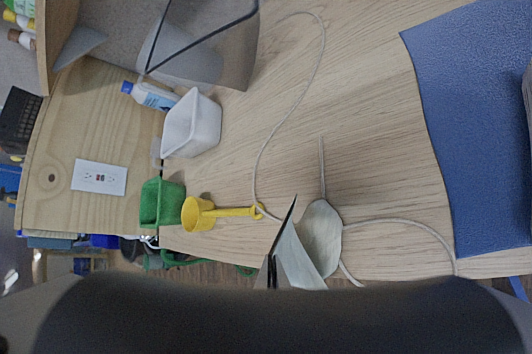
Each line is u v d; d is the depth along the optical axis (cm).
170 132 48.2
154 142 63.9
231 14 44.8
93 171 48.0
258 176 32.8
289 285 8.4
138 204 56.7
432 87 16.6
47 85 34.7
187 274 213.0
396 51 19.9
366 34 22.8
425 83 17.1
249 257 31.2
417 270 15.8
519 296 37.8
